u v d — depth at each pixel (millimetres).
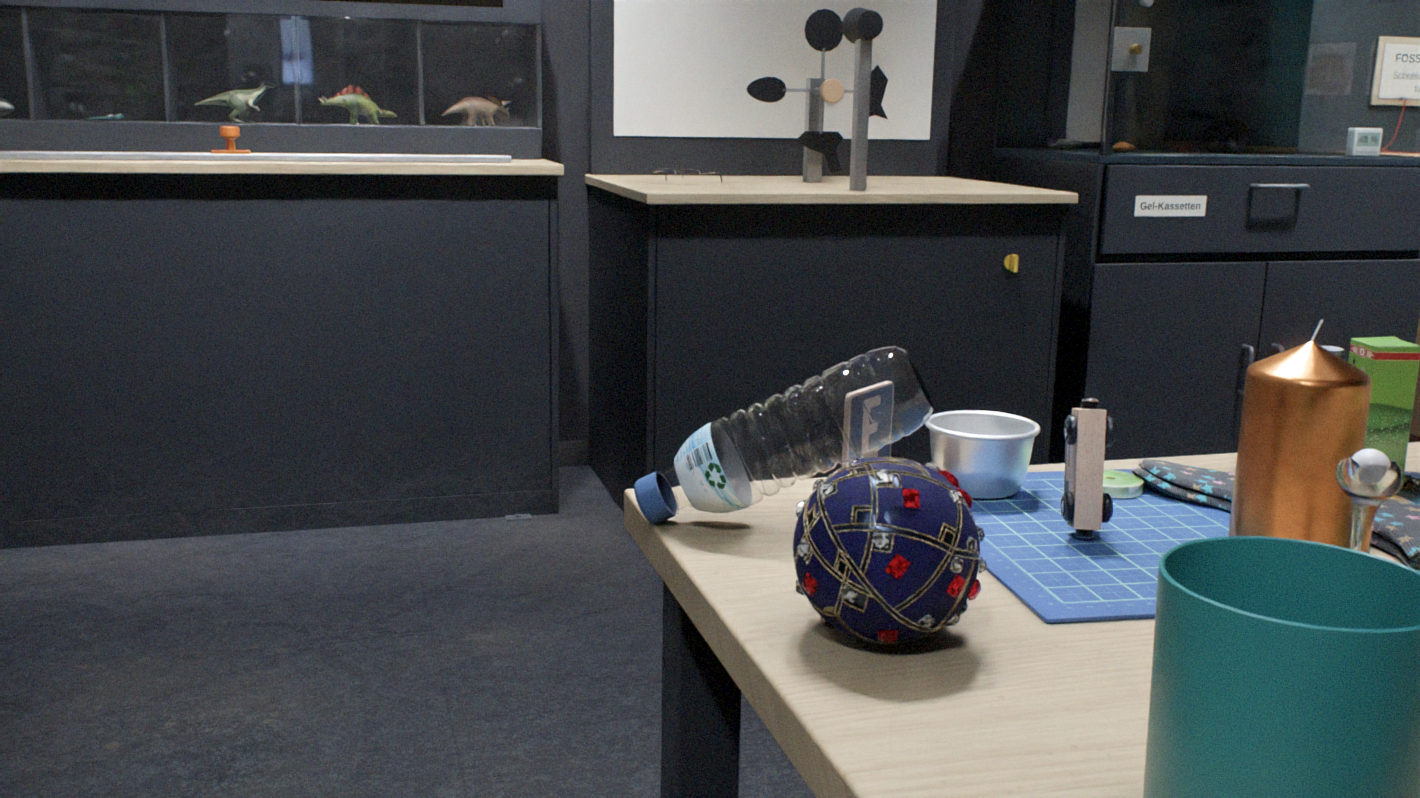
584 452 3635
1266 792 464
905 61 3613
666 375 2940
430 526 3101
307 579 2746
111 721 2110
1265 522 809
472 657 2379
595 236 3423
